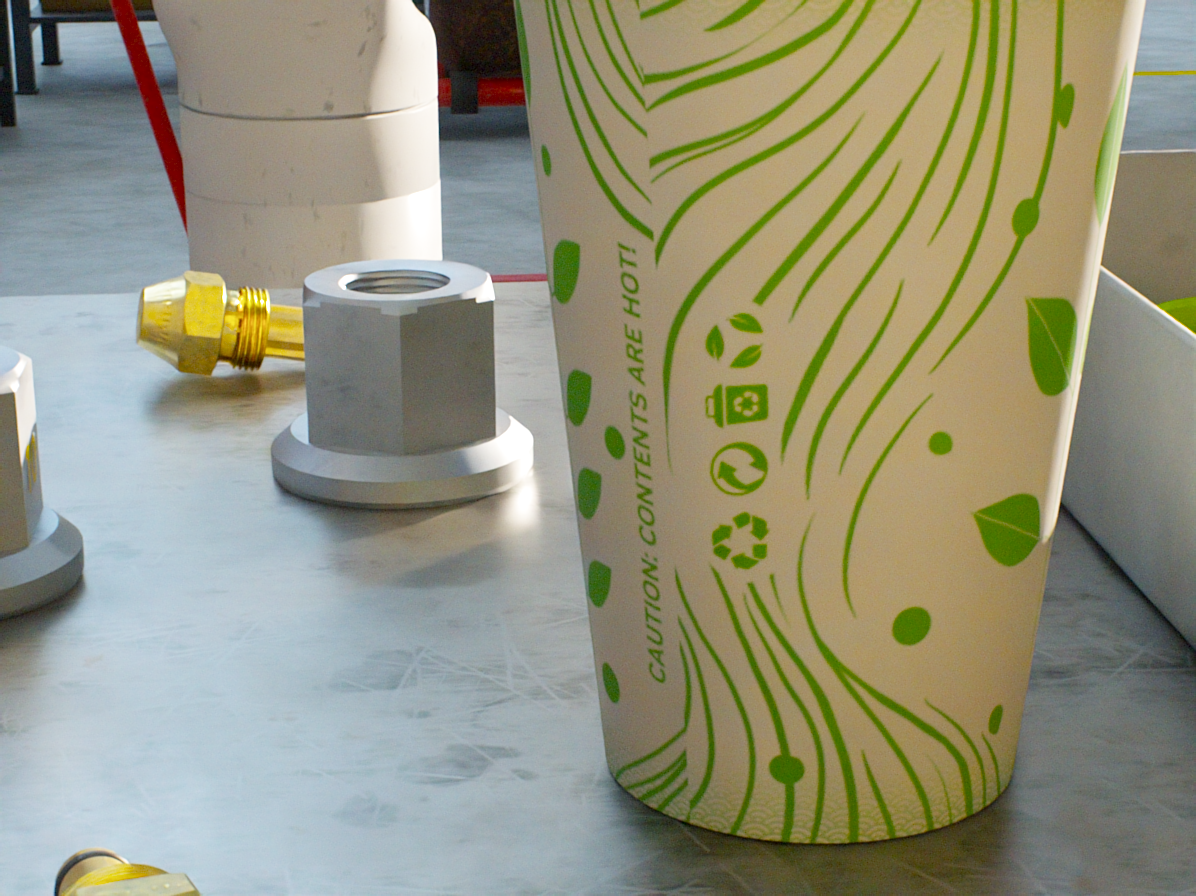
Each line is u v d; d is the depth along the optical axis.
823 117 0.249
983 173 0.255
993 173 0.255
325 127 0.812
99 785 0.303
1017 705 0.295
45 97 6.769
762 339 0.261
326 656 0.344
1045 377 0.273
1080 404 0.388
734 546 0.272
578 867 0.281
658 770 0.292
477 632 0.353
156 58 7.529
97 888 0.234
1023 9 0.249
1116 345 0.368
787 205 0.254
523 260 4.699
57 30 7.384
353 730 0.319
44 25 7.360
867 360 0.260
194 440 0.448
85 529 0.399
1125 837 0.287
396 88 0.822
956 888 0.275
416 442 0.410
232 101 0.814
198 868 0.281
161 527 0.400
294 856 0.284
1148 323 0.353
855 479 0.266
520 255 4.742
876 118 0.249
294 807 0.297
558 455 0.437
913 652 0.277
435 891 0.275
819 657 0.275
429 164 0.847
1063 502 0.403
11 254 4.785
